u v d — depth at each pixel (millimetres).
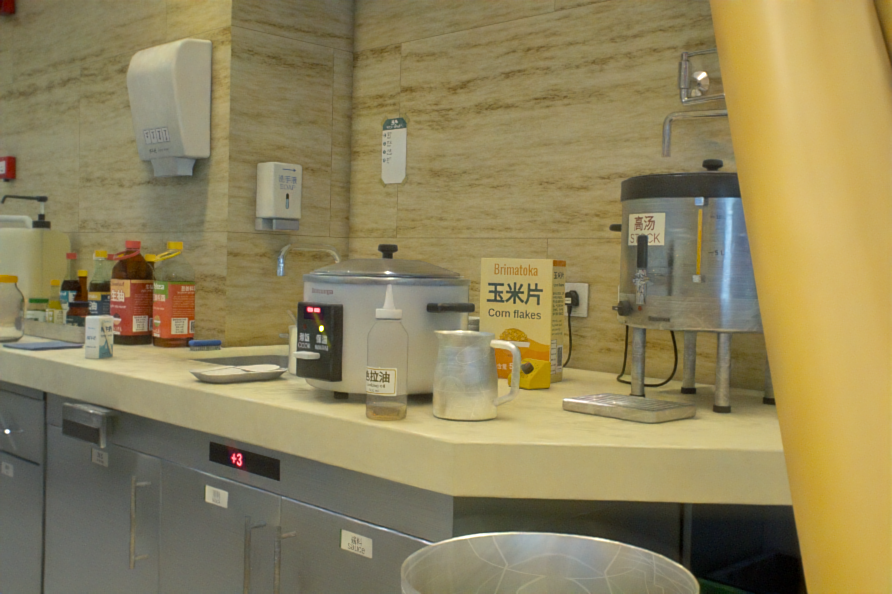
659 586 312
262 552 1868
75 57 3584
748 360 2235
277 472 1831
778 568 2120
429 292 1832
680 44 2355
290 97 3036
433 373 1844
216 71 2933
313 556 1758
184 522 2065
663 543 1945
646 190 1878
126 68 3318
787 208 58
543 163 2650
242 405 1870
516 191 2717
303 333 1866
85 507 2384
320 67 3112
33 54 3837
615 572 326
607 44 2503
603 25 2511
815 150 58
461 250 2865
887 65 63
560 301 2255
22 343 2767
